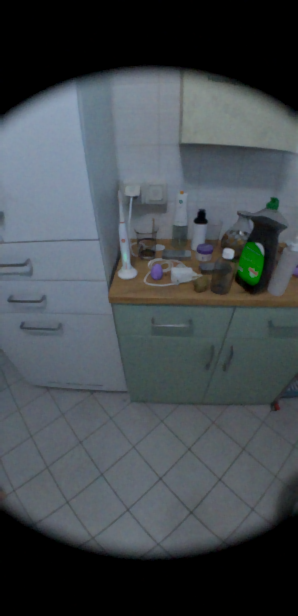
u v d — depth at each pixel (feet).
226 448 3.517
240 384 3.303
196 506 2.908
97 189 1.822
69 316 2.667
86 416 3.971
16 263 2.157
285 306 2.128
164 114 2.116
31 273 2.239
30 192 1.667
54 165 1.526
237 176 2.519
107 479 3.204
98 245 1.989
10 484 3.044
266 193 2.625
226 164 2.435
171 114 2.112
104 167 1.990
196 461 3.388
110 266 2.401
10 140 1.382
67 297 2.451
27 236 1.945
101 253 2.057
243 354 2.763
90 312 2.600
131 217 2.960
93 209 1.768
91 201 1.717
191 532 2.638
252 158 2.361
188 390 3.501
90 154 1.581
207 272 2.398
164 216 2.930
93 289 2.353
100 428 3.810
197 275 2.276
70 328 2.824
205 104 1.690
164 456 3.461
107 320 2.683
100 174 1.879
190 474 3.246
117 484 3.152
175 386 3.427
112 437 3.695
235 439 3.618
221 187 2.625
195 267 2.533
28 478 3.149
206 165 2.461
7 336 3.030
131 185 2.518
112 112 2.114
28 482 3.102
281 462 3.279
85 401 4.191
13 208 1.760
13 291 2.425
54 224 1.861
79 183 1.619
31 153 1.460
